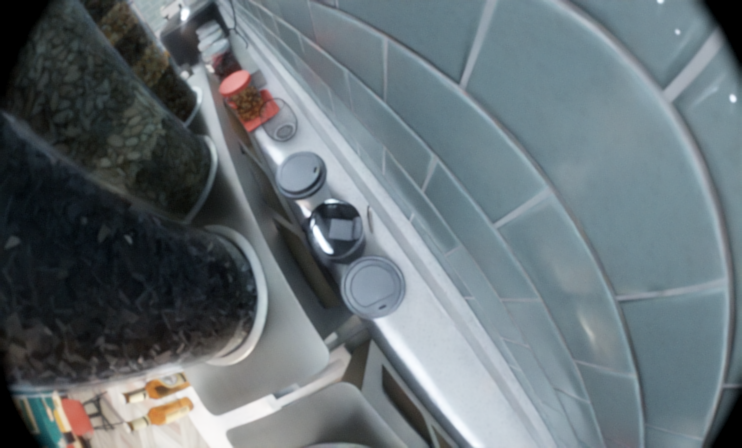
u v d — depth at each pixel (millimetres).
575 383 141
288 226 343
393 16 111
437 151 183
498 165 128
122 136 100
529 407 282
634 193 53
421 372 403
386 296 306
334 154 509
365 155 375
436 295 421
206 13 526
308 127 559
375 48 154
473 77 101
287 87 531
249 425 148
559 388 176
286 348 172
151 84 161
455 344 416
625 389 74
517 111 91
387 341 422
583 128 63
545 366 191
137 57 120
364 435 149
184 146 176
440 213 253
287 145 545
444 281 354
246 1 384
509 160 117
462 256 264
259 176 495
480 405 373
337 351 368
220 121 254
